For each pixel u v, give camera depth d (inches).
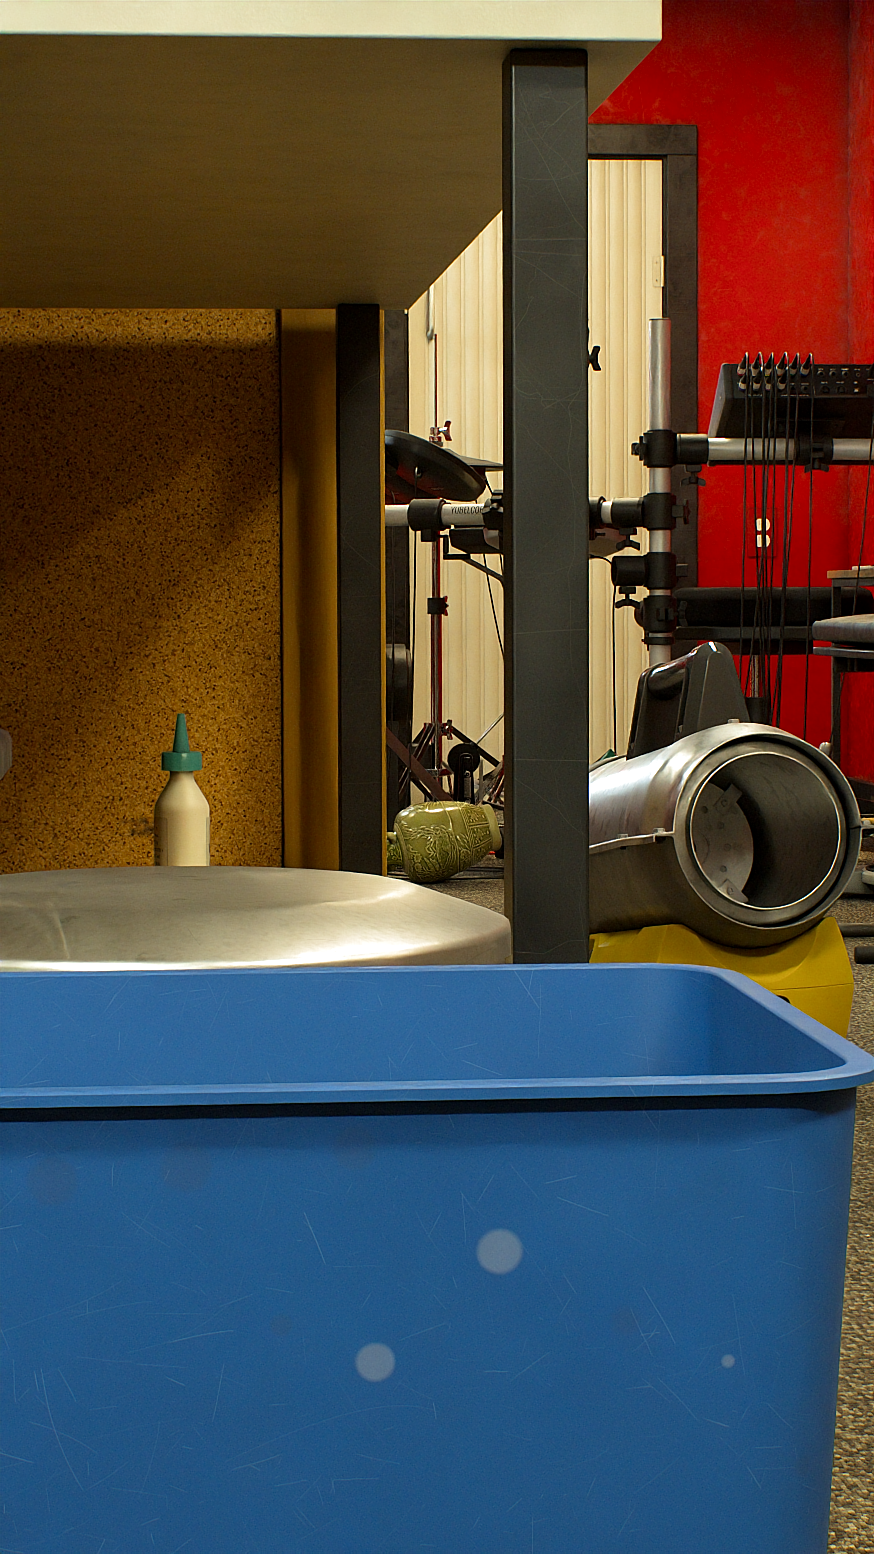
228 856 105.91
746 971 122.49
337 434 102.62
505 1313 32.49
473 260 284.13
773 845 131.95
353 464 102.13
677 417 285.94
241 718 105.70
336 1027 41.82
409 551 285.09
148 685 105.36
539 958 55.13
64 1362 32.12
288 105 60.53
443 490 233.41
